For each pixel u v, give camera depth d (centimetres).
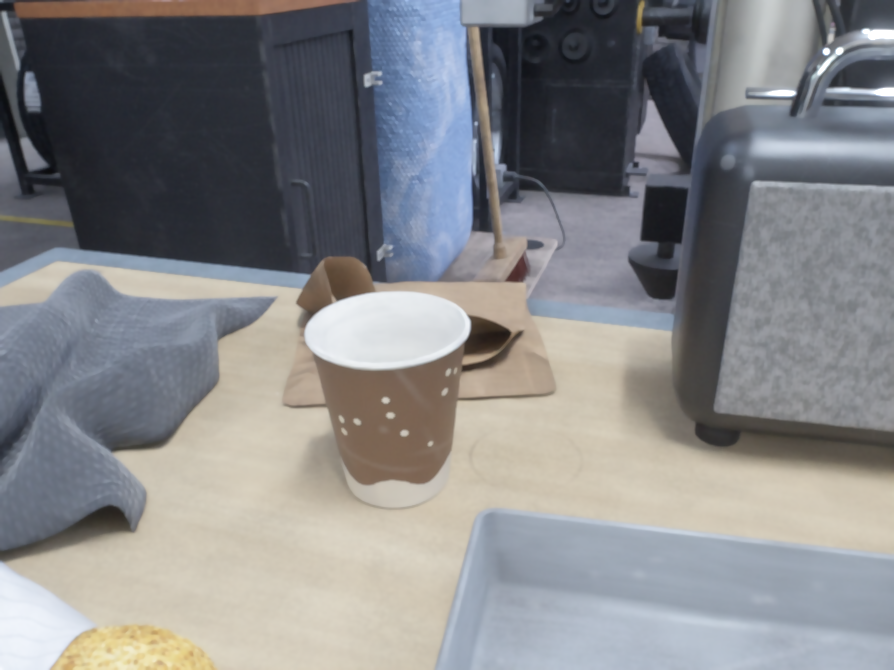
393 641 26.6
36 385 39.4
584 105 298.7
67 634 23.0
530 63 292.8
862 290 29.9
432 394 30.1
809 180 28.8
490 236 230.7
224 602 28.4
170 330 48.2
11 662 22.1
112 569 30.1
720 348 32.8
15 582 24.6
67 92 131.1
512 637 26.1
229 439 38.1
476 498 33.5
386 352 35.3
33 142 311.7
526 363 42.3
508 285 50.3
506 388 40.9
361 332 34.6
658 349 45.5
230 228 133.2
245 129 123.2
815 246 29.6
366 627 27.2
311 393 40.9
